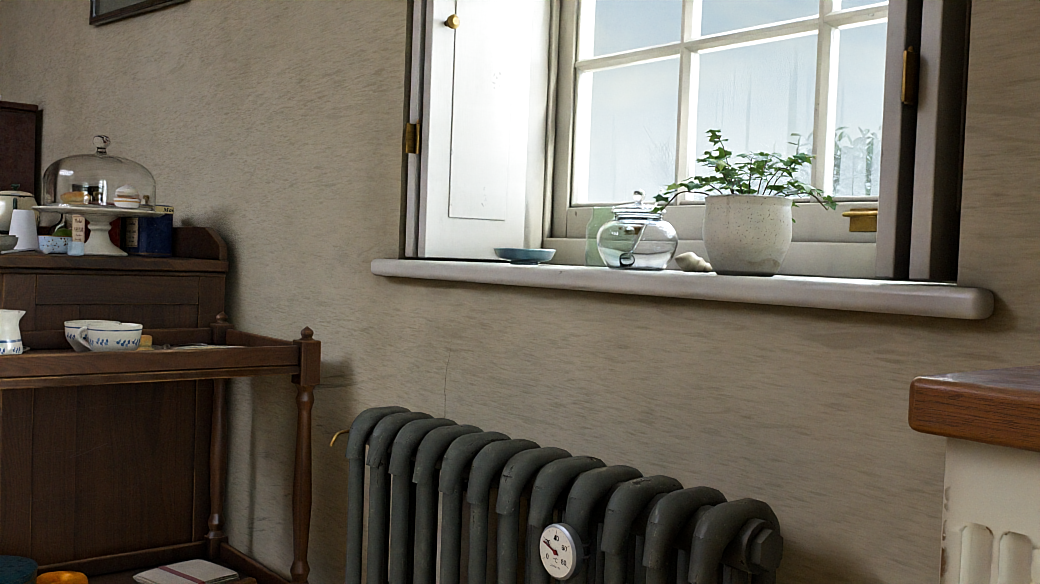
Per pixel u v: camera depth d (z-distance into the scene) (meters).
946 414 0.505
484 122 1.720
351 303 1.851
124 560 2.022
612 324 1.319
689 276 1.175
